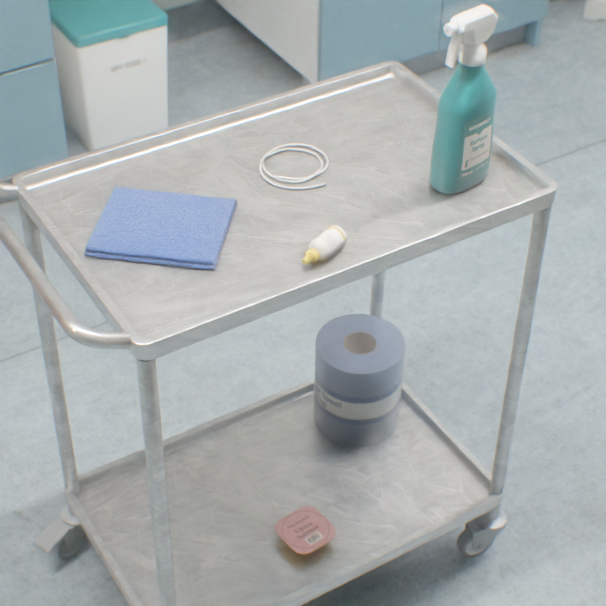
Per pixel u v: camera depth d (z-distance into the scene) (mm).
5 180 3152
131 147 1909
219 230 1752
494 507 2271
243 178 1874
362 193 1850
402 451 2365
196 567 2153
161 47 3257
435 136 1809
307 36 3400
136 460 2323
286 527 2189
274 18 3531
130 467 2322
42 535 2277
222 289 1678
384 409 2326
